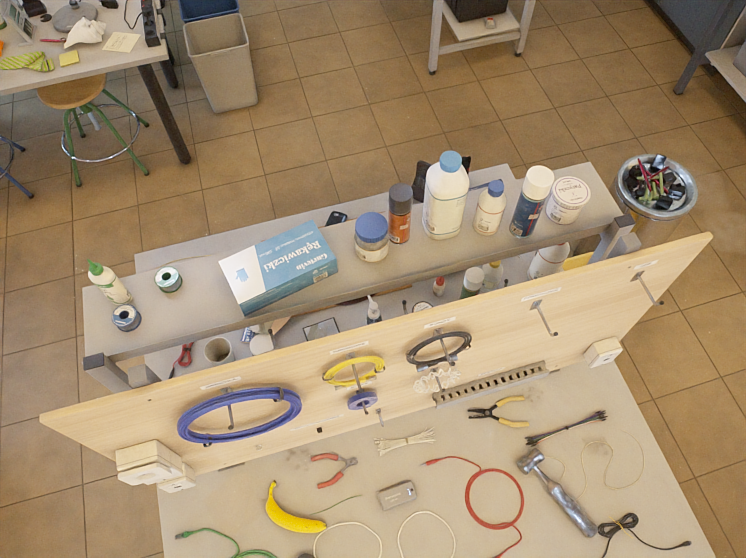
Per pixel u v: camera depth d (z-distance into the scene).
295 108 3.201
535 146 3.037
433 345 1.124
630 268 1.080
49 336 2.527
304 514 1.423
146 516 2.149
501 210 1.269
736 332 2.488
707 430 2.278
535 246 1.329
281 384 1.068
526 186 1.202
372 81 3.299
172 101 3.245
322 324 1.698
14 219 2.850
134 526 2.132
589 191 1.304
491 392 1.429
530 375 1.421
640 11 3.593
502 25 3.255
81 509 2.163
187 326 1.244
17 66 2.320
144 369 0.932
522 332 1.213
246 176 2.963
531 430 1.518
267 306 1.266
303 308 1.260
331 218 1.873
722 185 2.893
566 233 1.350
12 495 2.190
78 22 2.324
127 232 2.799
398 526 1.406
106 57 2.342
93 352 1.217
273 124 3.142
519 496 1.436
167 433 1.118
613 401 1.554
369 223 1.246
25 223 2.837
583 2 3.643
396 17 3.586
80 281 2.665
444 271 1.304
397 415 1.489
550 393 1.568
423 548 1.380
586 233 1.349
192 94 3.270
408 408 1.462
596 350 1.427
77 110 3.224
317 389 1.147
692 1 3.195
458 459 1.484
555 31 3.502
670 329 2.501
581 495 1.433
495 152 3.019
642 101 3.195
